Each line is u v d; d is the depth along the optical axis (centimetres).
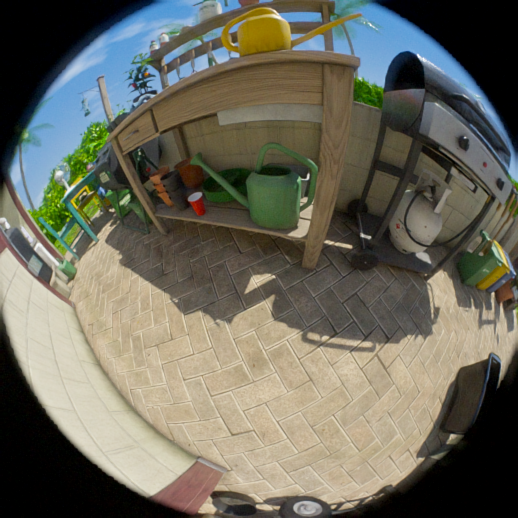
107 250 101.3
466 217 44.2
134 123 34.2
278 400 40.6
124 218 132.3
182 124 46.4
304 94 22.6
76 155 197.0
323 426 30.4
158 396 38.2
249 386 45.0
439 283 56.2
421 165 49.0
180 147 90.5
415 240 50.0
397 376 35.7
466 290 44.2
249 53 14.3
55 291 41.8
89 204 260.0
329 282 70.0
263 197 54.3
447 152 16.0
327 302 64.0
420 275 63.3
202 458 19.2
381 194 77.7
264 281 73.6
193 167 84.7
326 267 75.7
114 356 46.3
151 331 58.7
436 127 12.6
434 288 55.5
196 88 24.6
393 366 39.4
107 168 58.6
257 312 64.5
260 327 60.6
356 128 55.2
